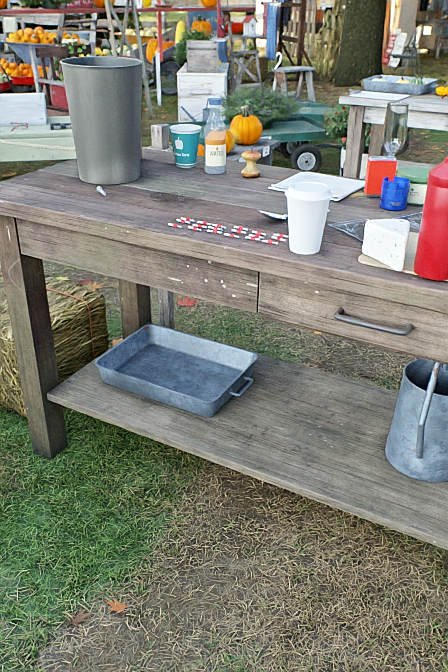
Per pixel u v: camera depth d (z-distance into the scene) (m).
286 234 1.366
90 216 1.457
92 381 1.969
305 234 1.236
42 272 1.768
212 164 1.777
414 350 1.227
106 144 1.620
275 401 1.883
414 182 1.527
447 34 15.121
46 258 1.637
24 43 7.950
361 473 1.607
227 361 2.047
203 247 1.324
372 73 9.676
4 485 1.897
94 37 7.252
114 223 1.417
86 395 1.902
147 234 1.383
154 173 1.798
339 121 4.433
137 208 1.512
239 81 8.637
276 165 5.347
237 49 15.338
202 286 1.425
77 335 2.235
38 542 1.710
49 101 5.917
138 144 1.686
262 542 1.718
